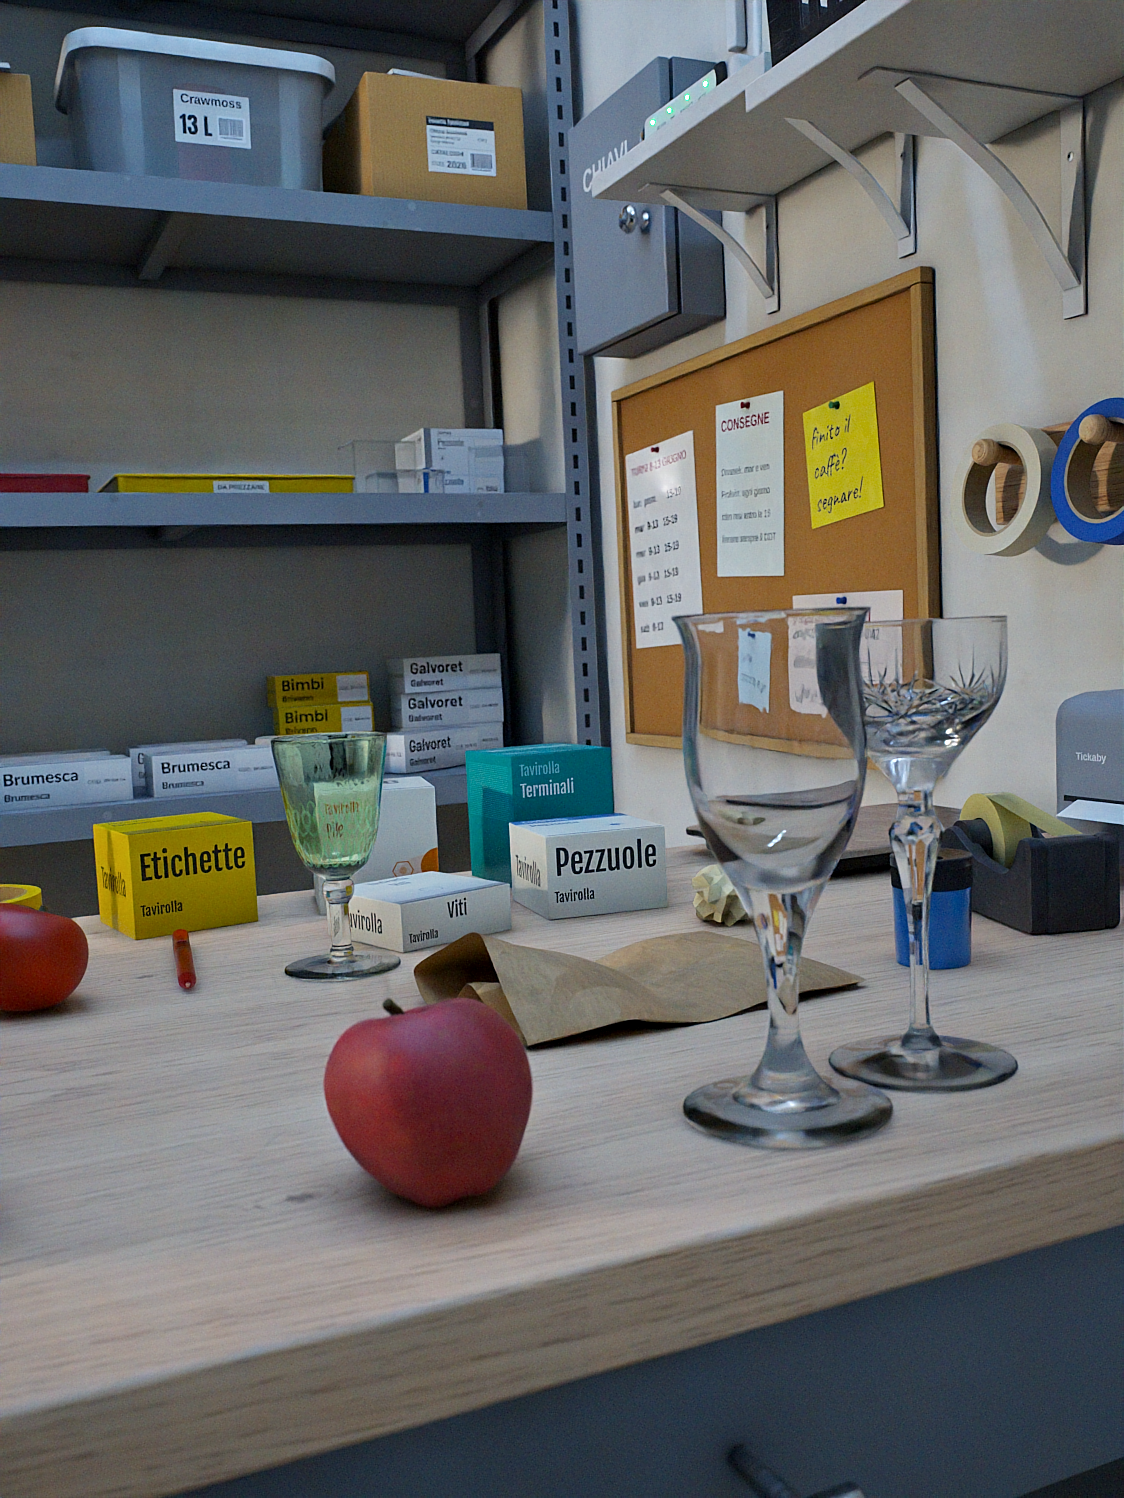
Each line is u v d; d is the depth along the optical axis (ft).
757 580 5.517
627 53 6.204
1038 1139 1.621
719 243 5.600
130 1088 1.975
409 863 3.230
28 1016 2.405
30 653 6.986
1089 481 3.743
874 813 3.955
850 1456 1.598
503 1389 1.319
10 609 6.935
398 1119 1.446
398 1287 1.322
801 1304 1.456
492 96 6.544
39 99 6.848
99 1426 1.166
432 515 6.442
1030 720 4.251
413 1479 1.376
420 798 3.224
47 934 2.371
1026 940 2.625
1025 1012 2.146
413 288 7.662
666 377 5.996
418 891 2.890
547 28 6.520
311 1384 1.241
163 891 3.039
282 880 7.584
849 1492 1.434
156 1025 2.307
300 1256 1.400
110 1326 1.271
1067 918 2.661
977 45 3.482
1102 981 2.306
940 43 3.460
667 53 5.890
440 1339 1.290
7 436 6.882
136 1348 1.228
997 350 4.254
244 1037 2.210
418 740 6.758
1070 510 3.695
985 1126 1.671
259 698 7.472
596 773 3.489
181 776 6.177
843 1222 1.472
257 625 7.444
